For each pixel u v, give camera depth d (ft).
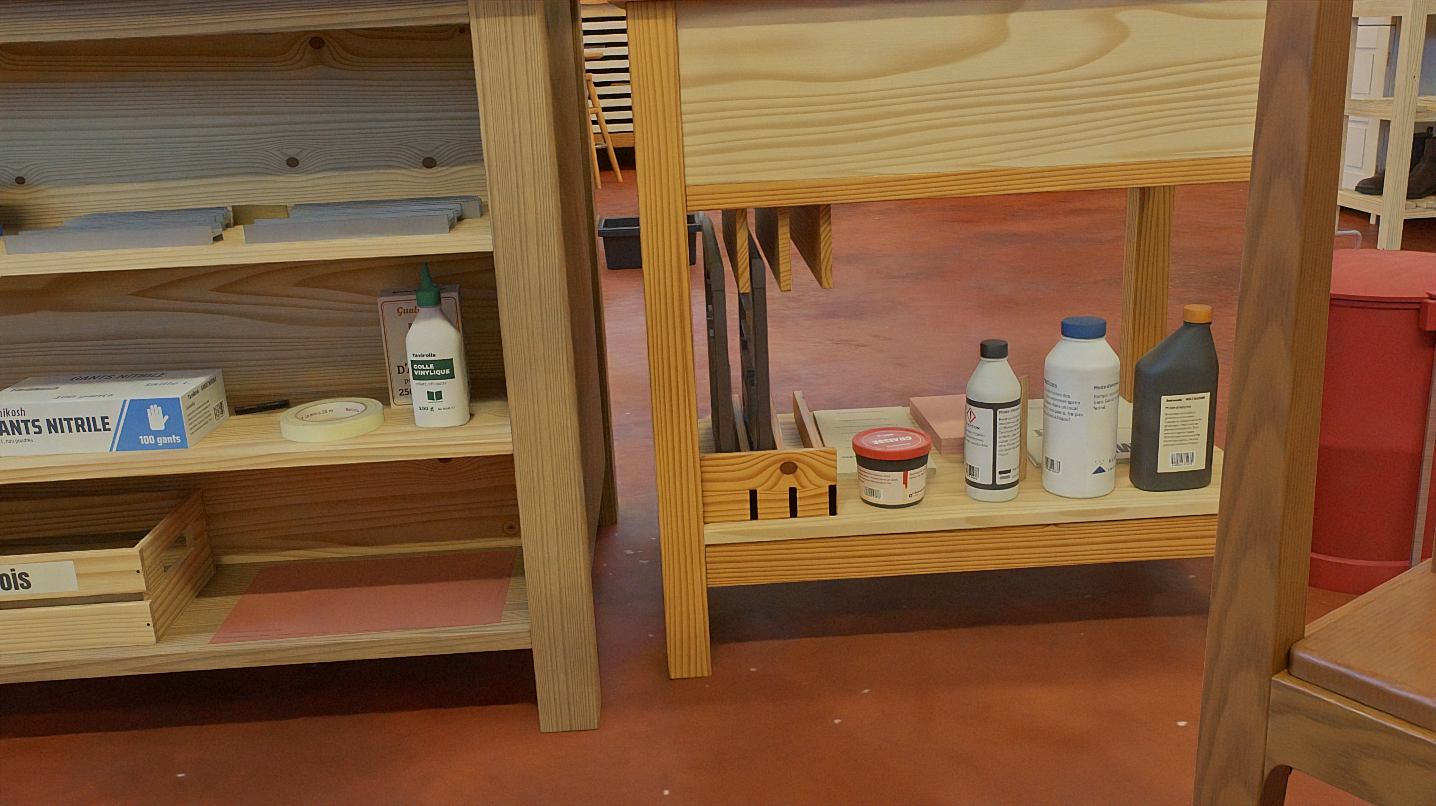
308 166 5.169
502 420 4.890
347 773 4.784
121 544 5.476
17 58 5.000
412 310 5.012
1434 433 5.508
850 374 9.859
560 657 4.899
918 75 4.721
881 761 4.692
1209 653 2.417
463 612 5.043
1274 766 2.355
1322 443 5.716
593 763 4.768
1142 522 5.276
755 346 5.137
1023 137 4.805
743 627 5.787
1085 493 5.320
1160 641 5.484
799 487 5.236
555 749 4.873
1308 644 2.308
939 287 12.884
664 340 4.929
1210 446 5.349
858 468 5.377
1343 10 2.041
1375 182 14.138
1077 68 4.742
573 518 4.738
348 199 5.214
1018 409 5.268
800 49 4.674
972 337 10.815
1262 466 2.244
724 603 6.037
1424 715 2.129
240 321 5.337
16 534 5.440
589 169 6.505
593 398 6.308
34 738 5.146
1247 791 2.414
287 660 4.865
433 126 5.147
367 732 5.060
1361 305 5.452
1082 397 5.202
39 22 4.175
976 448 5.304
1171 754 4.655
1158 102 4.792
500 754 4.858
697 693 5.232
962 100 4.755
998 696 5.101
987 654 5.440
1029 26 4.690
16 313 5.283
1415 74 13.083
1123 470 5.648
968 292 12.585
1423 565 2.743
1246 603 2.329
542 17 4.354
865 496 5.376
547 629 4.862
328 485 5.562
